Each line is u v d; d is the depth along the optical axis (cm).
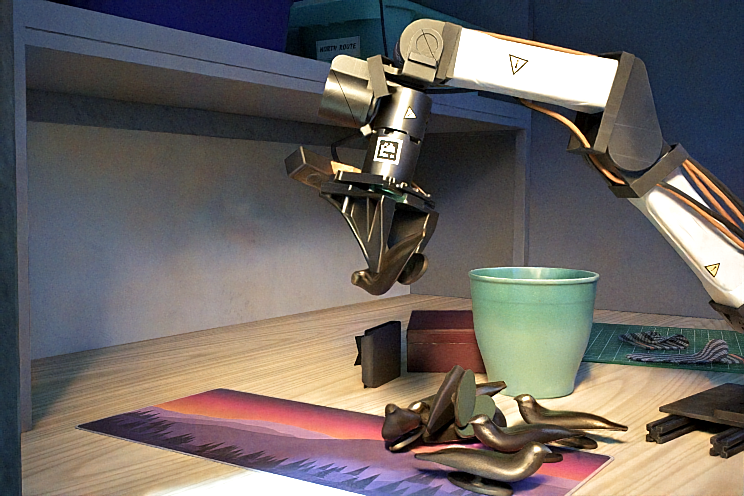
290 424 102.2
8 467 17.7
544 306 112.4
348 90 92.7
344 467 86.3
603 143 93.4
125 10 115.8
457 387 93.6
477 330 119.5
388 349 125.9
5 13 17.2
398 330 129.2
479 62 93.6
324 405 111.6
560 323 113.0
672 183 96.4
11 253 17.5
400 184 92.2
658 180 94.9
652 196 96.2
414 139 95.8
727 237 97.6
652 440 96.2
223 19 131.1
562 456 88.7
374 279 91.1
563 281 111.9
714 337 167.3
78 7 113.0
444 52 92.5
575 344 115.0
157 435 97.2
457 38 92.8
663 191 96.3
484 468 78.5
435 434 93.9
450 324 137.0
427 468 86.2
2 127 17.2
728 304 99.5
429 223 94.0
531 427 89.0
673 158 94.4
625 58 93.0
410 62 91.8
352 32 172.8
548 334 113.0
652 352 150.6
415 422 89.1
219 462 87.6
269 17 139.6
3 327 17.4
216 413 107.1
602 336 167.4
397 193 90.8
